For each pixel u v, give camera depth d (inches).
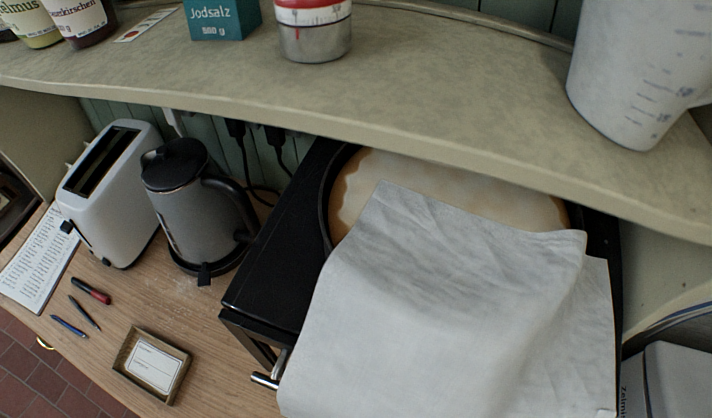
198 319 23.95
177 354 22.07
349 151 15.79
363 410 11.56
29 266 25.87
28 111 25.84
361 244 12.60
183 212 21.41
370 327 11.07
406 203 13.91
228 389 20.97
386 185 14.47
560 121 9.45
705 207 7.37
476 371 10.36
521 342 10.36
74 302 23.75
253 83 10.61
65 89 12.67
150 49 13.05
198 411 19.86
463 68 10.99
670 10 5.66
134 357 21.45
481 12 14.34
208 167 21.68
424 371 10.70
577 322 12.67
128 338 22.12
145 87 11.06
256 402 20.52
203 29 12.45
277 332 13.34
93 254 26.20
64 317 23.16
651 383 21.10
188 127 28.55
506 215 13.51
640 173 8.21
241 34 12.30
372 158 15.42
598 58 7.84
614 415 9.92
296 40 10.47
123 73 11.99
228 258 25.94
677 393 19.39
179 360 21.64
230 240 25.23
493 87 10.36
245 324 13.53
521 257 12.18
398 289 11.25
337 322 11.62
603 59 7.67
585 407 10.34
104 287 25.18
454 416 10.68
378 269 11.79
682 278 9.18
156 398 19.35
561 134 9.08
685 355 20.99
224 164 30.89
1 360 51.30
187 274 26.14
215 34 12.52
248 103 10.05
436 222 13.35
